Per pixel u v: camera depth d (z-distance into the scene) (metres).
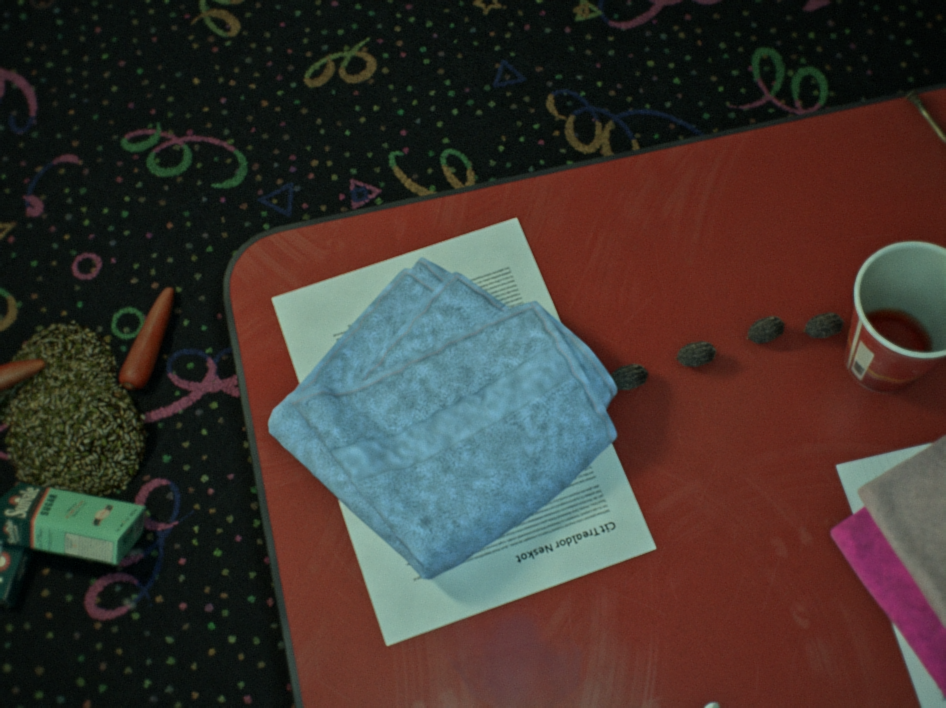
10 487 1.844
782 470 1.051
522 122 2.048
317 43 2.114
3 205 2.016
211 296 1.948
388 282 1.122
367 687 0.995
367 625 1.013
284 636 1.010
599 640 1.004
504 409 1.042
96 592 1.784
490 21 2.121
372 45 2.110
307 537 1.040
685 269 1.120
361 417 1.040
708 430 1.065
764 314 1.103
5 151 2.052
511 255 1.129
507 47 2.102
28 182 2.030
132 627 1.765
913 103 1.170
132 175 2.030
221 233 1.988
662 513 1.040
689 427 1.067
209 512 1.822
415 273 1.105
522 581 1.021
